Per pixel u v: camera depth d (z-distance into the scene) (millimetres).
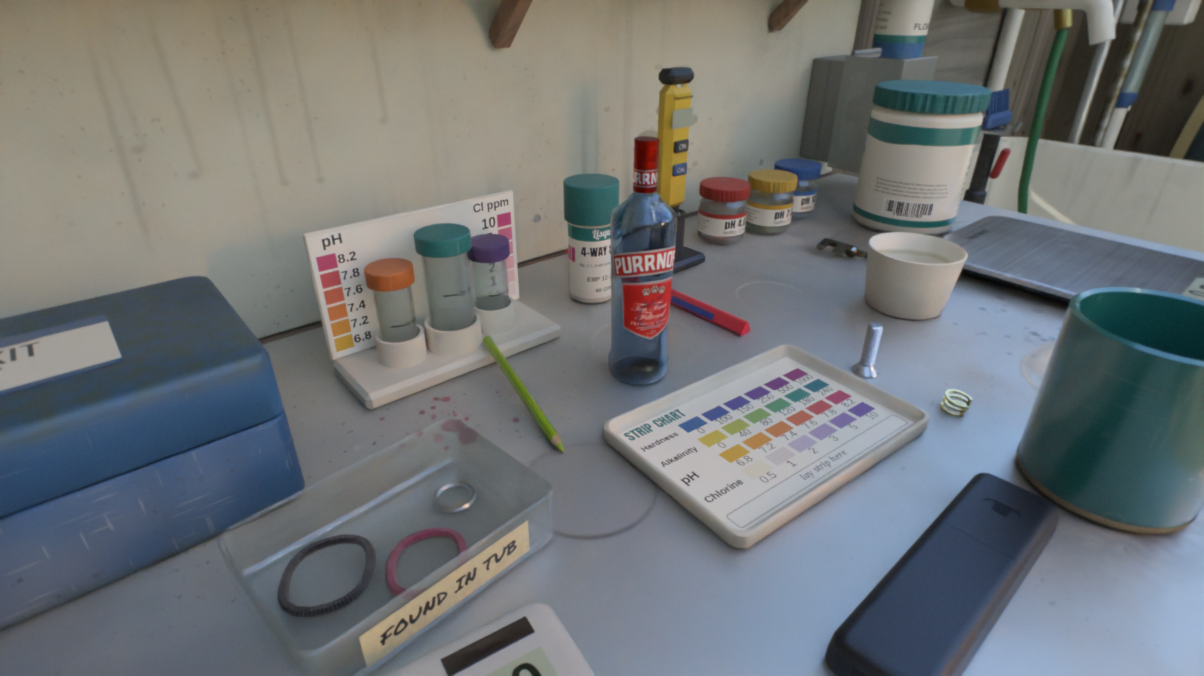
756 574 289
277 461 311
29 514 251
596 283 523
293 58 426
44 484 251
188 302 334
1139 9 1162
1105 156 1126
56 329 307
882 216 677
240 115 418
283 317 484
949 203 659
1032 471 337
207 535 302
